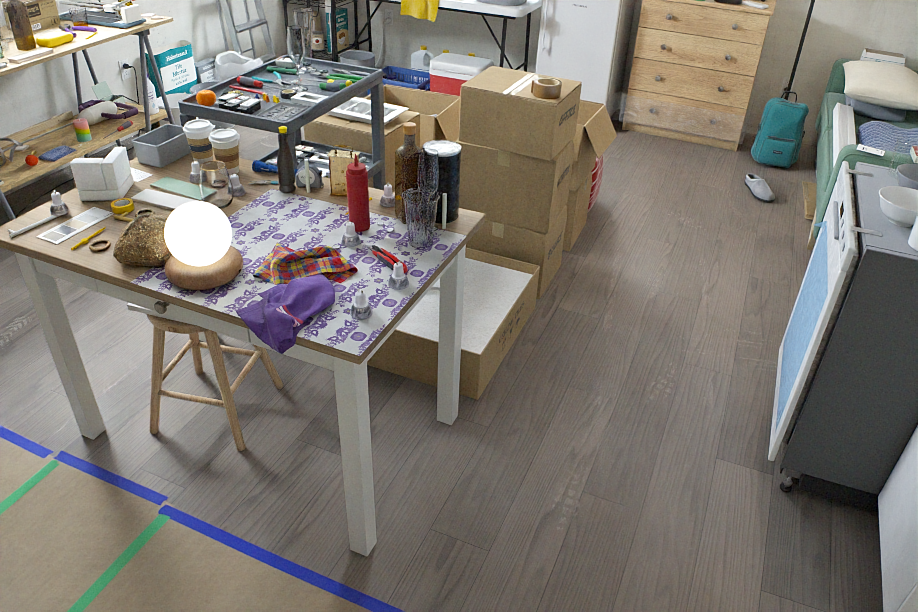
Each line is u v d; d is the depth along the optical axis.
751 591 1.882
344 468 1.761
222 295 1.621
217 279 1.622
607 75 4.372
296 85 2.548
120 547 1.920
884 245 1.698
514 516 2.068
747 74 4.160
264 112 2.285
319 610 1.796
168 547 1.929
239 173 2.158
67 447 2.212
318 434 2.309
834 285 1.762
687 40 4.197
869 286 1.725
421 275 1.721
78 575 1.841
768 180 4.100
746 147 4.509
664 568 1.937
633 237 3.469
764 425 2.416
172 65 4.275
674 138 4.567
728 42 4.111
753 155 4.304
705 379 2.607
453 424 2.371
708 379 2.607
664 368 2.651
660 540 2.014
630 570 1.929
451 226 1.929
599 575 1.913
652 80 4.402
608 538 2.015
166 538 1.952
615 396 2.514
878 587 1.897
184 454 2.212
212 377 2.516
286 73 2.654
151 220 1.718
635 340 2.787
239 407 2.397
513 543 1.991
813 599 1.864
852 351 1.830
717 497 2.149
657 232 3.521
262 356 2.369
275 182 2.103
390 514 2.058
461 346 2.464
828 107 3.972
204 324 1.702
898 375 1.811
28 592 1.790
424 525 2.031
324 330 1.528
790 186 4.045
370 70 2.671
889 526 1.845
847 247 1.709
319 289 1.613
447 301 2.095
